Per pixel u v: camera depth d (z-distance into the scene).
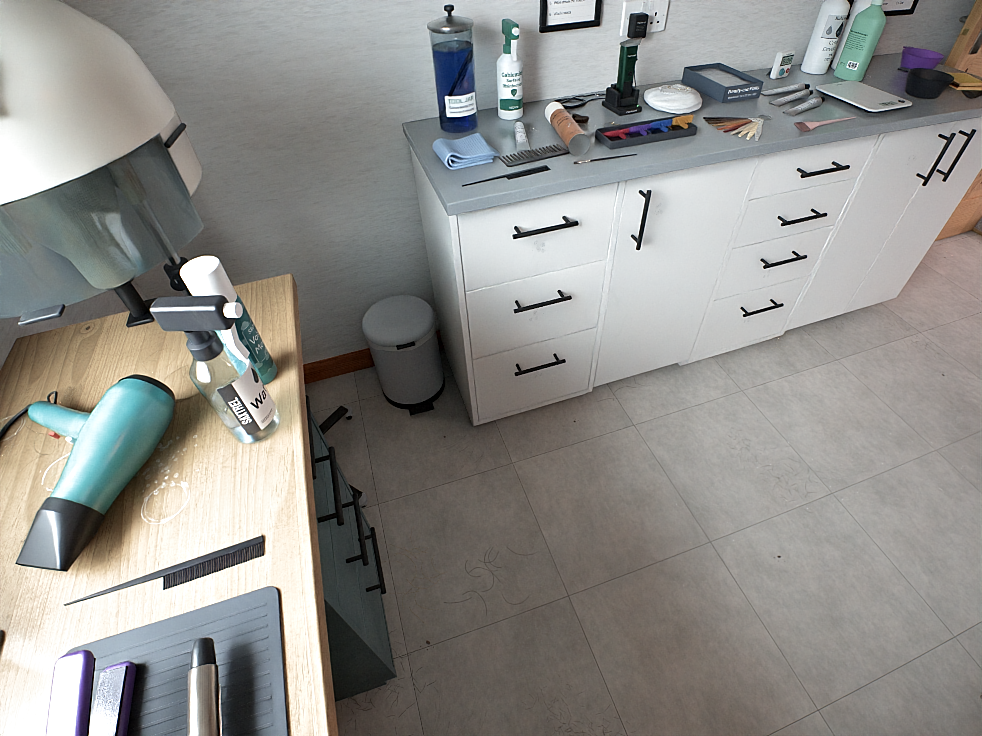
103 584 0.509
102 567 0.522
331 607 0.772
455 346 1.600
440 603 1.337
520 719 1.143
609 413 1.759
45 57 0.486
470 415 1.698
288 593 0.497
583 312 1.467
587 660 1.223
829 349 1.924
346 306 1.756
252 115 1.248
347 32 1.188
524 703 1.165
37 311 0.569
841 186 1.438
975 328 1.969
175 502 0.575
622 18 1.359
